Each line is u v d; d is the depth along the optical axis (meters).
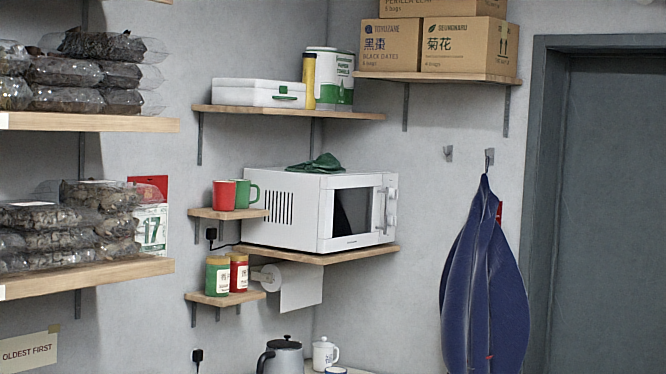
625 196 3.111
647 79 3.052
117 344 2.752
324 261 2.944
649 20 2.831
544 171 3.107
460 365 3.087
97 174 2.628
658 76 3.032
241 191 3.001
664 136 3.029
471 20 2.862
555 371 3.279
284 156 3.360
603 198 3.154
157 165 2.824
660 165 3.040
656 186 3.051
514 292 3.089
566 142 3.220
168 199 2.877
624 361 3.137
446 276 3.265
